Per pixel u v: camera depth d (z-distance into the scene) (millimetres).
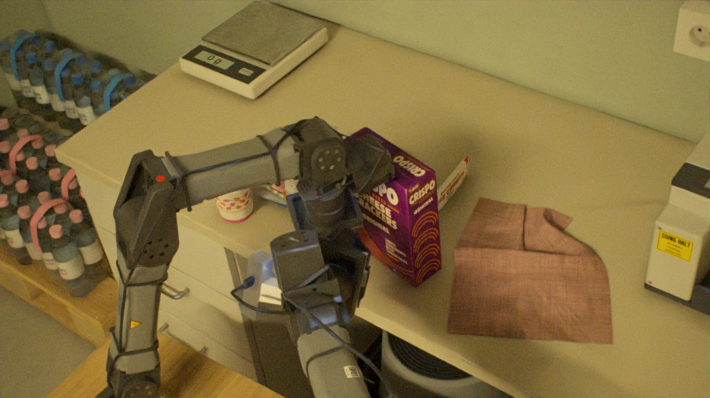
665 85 1691
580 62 1777
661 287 1445
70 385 1521
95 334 2444
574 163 1710
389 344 1903
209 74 1967
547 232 1560
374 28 2066
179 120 1916
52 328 2563
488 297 1494
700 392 1331
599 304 1462
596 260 1520
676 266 1401
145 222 1174
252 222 1674
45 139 2601
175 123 1910
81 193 2409
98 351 1568
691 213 1379
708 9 1527
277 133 1259
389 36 2052
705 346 1388
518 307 1473
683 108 1696
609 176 1676
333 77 1977
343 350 1049
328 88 1950
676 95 1689
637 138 1744
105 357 1557
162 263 1225
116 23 2710
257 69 1942
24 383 2432
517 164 1722
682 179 1368
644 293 1472
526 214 1623
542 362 1394
